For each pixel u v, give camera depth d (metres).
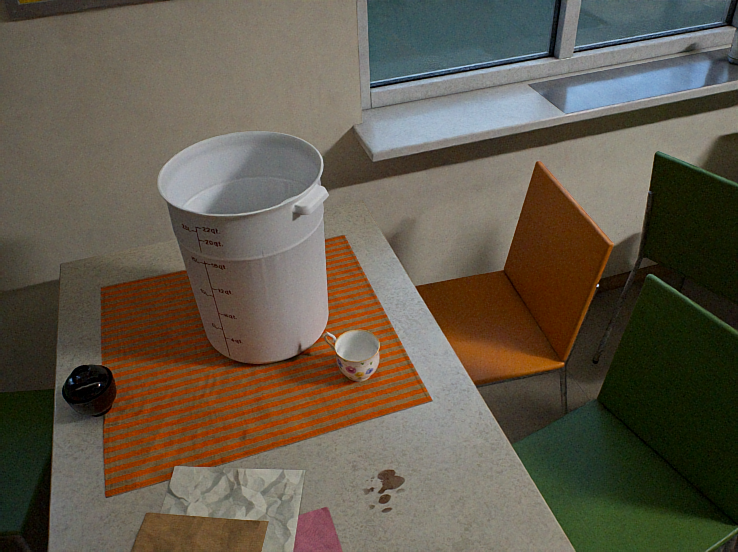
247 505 1.151
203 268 1.245
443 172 2.080
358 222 1.796
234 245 1.185
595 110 1.903
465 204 2.182
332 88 1.802
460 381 1.349
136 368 1.411
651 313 1.453
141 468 1.218
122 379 1.389
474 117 1.890
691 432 1.428
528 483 1.163
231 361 1.416
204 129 1.759
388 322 1.489
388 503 1.145
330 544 1.090
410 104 1.972
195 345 1.458
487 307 1.928
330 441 1.249
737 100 2.283
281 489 1.173
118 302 1.579
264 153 1.390
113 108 1.655
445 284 2.015
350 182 1.996
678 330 1.403
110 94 1.633
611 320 2.256
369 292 1.570
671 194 1.875
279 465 1.213
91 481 1.203
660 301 1.427
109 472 1.214
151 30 1.576
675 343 1.416
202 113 1.732
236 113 1.760
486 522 1.110
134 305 1.569
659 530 1.383
